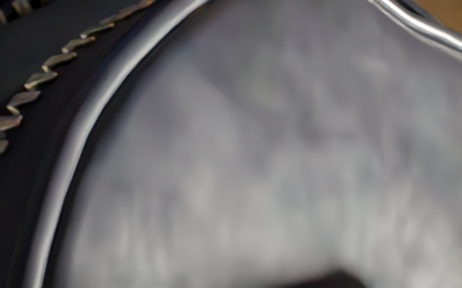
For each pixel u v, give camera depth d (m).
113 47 0.094
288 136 0.105
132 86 0.094
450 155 0.123
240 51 0.103
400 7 0.120
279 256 0.103
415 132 0.119
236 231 0.100
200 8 0.125
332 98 0.110
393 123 0.117
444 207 0.121
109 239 0.090
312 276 0.105
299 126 0.107
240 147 0.101
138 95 0.094
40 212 0.087
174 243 0.095
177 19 0.098
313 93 0.109
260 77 0.104
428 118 0.121
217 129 0.099
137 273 0.092
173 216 0.095
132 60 0.094
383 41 0.117
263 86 0.104
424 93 0.121
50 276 0.087
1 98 0.121
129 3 0.122
